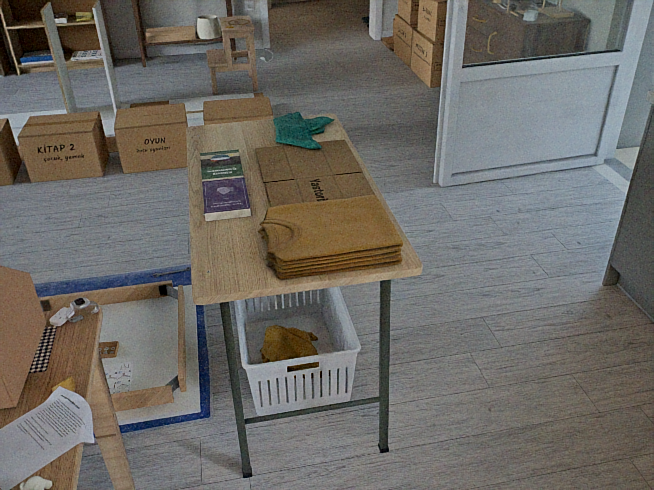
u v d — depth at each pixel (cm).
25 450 117.8
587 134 369.5
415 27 528.6
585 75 347.6
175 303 271.5
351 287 283.2
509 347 248.3
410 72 538.2
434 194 355.0
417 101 479.3
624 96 366.8
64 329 147.0
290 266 158.3
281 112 465.1
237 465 203.8
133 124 371.4
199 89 511.0
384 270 162.9
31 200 357.4
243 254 170.3
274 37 640.2
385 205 191.5
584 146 373.6
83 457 207.5
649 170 241.2
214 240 176.5
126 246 315.1
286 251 161.1
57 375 134.3
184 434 214.8
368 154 401.1
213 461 205.3
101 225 332.7
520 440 210.2
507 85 338.5
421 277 288.6
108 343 248.4
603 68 348.2
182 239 319.7
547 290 278.8
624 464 201.5
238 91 505.4
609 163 383.0
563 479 197.3
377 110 465.1
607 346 247.8
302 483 197.7
